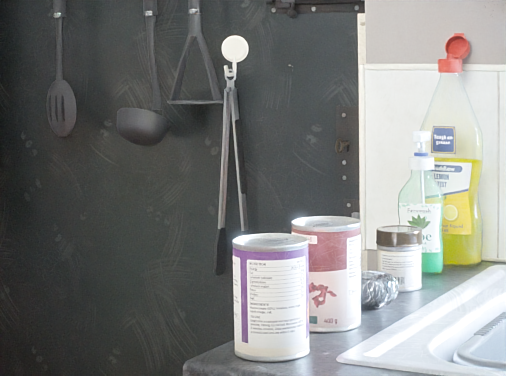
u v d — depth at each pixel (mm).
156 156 1883
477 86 1495
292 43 1729
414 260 1341
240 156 1777
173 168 1868
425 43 1534
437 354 1132
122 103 1906
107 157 1936
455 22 1508
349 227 1154
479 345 1148
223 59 1795
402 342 1128
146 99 1880
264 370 1032
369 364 1036
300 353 1069
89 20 1922
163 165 1878
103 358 1993
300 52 1724
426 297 1310
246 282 1057
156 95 1833
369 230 1603
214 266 1811
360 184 1676
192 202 1857
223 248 1823
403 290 1340
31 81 2005
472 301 1295
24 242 2057
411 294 1328
